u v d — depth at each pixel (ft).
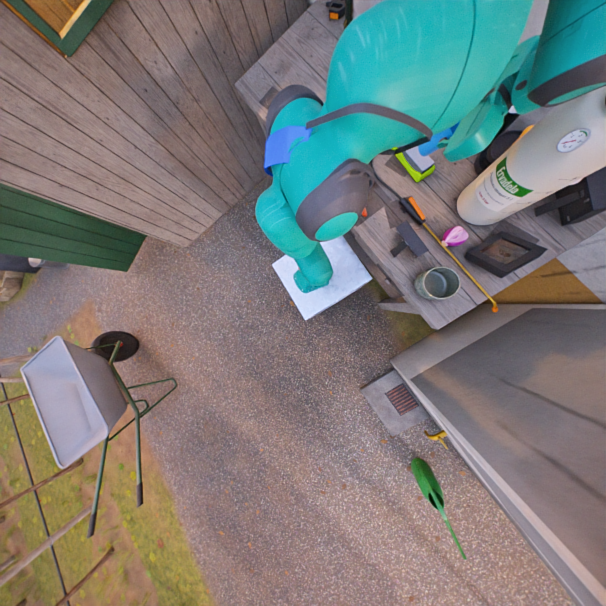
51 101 2.527
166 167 3.961
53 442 4.443
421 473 3.926
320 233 0.775
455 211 2.068
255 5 2.854
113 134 3.118
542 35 0.730
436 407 2.456
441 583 4.165
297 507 4.990
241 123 4.099
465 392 2.383
